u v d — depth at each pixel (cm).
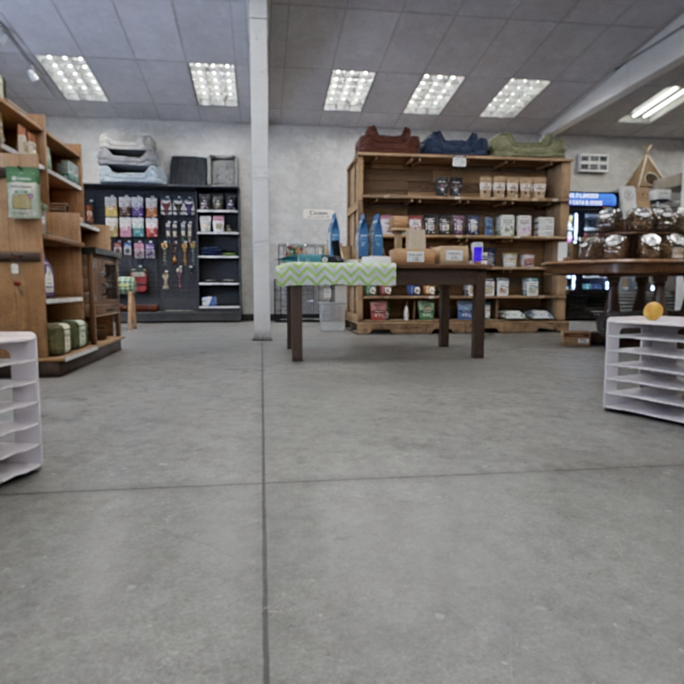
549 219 682.6
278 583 105.6
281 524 131.9
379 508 141.4
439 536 125.6
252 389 305.6
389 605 98.3
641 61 711.2
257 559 114.9
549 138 678.8
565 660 83.9
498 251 715.4
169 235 886.8
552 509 140.9
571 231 980.2
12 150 347.4
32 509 140.7
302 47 693.4
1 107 345.0
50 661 83.6
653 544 121.7
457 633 90.4
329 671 81.4
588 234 956.2
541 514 137.8
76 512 138.8
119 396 285.8
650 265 453.5
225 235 916.9
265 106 563.5
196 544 121.6
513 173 708.1
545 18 642.8
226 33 661.7
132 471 169.7
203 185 859.0
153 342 564.1
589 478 163.7
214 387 311.6
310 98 827.9
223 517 135.8
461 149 657.2
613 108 877.9
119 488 155.3
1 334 166.9
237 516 136.4
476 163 686.3
